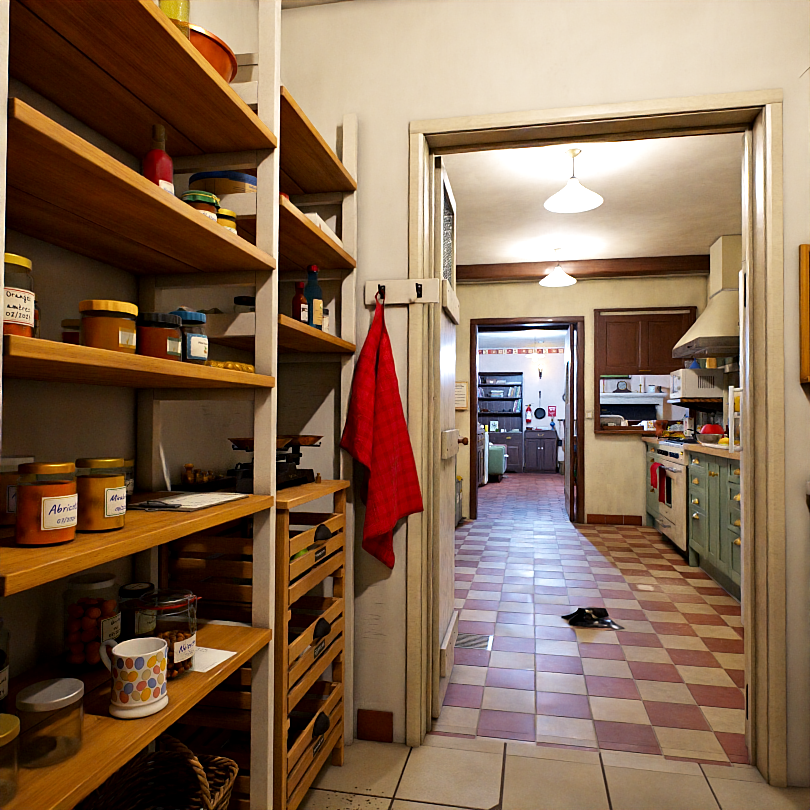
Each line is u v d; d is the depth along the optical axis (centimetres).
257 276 144.2
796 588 185.3
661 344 632.1
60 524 85.8
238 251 127.6
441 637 228.1
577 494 646.6
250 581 162.7
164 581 155.4
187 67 110.7
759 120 192.7
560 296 654.3
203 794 122.6
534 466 1227.8
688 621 334.0
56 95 120.5
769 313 187.2
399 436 204.7
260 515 142.7
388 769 191.8
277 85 145.6
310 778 165.3
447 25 209.6
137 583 137.6
